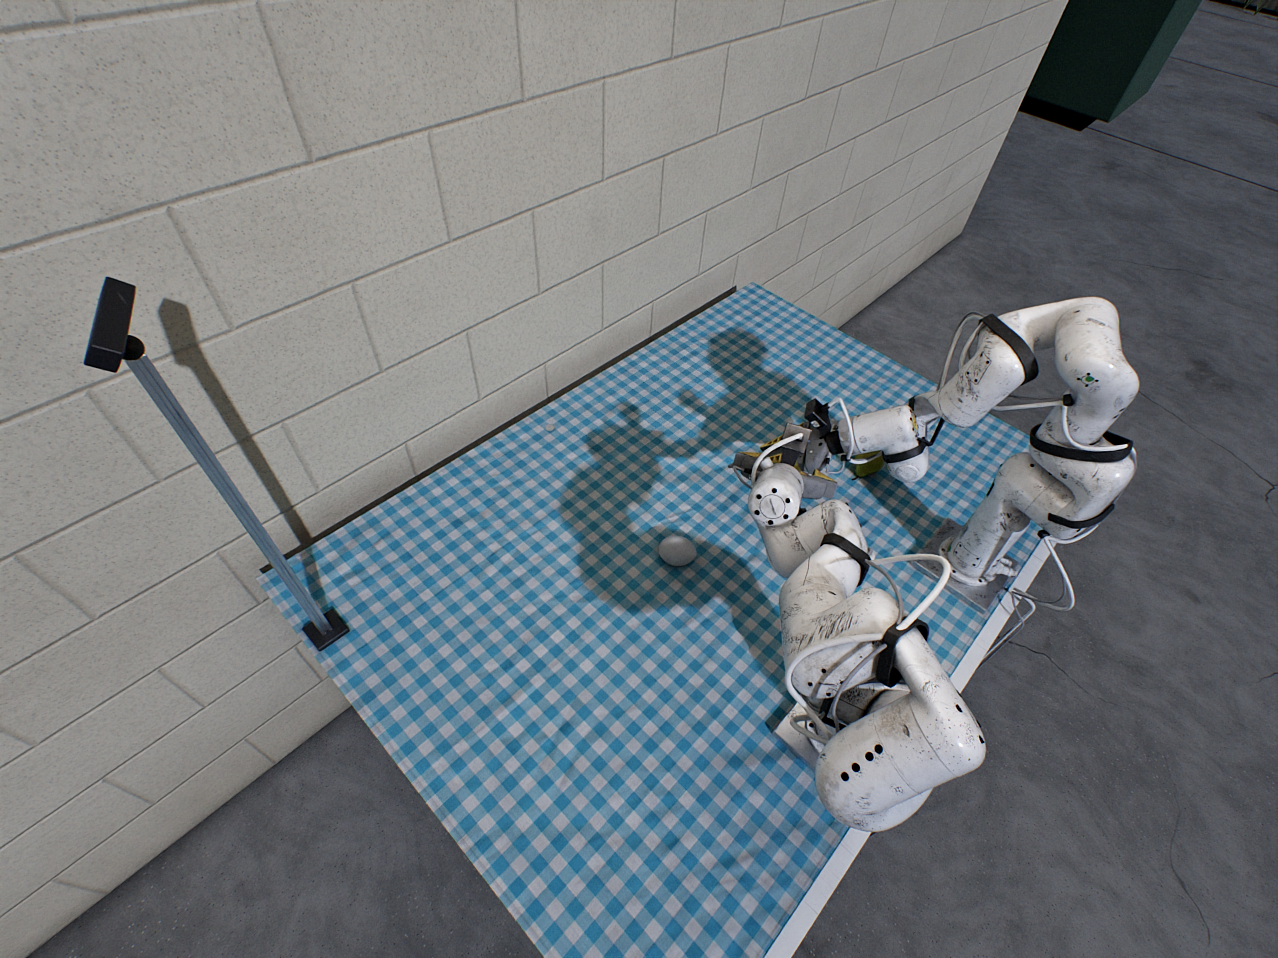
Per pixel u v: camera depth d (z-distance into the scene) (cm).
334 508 137.2
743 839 102.6
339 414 124.6
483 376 148.8
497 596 127.1
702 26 139.1
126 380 93.3
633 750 110.1
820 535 90.2
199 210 88.3
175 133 81.7
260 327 103.6
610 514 142.4
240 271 96.6
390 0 91.5
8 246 75.9
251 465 116.4
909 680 62.3
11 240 75.8
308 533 135.6
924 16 209.8
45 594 101.7
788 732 112.4
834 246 260.0
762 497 91.3
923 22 211.6
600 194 144.3
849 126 213.3
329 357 116.0
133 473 101.5
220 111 83.9
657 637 124.1
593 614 126.2
